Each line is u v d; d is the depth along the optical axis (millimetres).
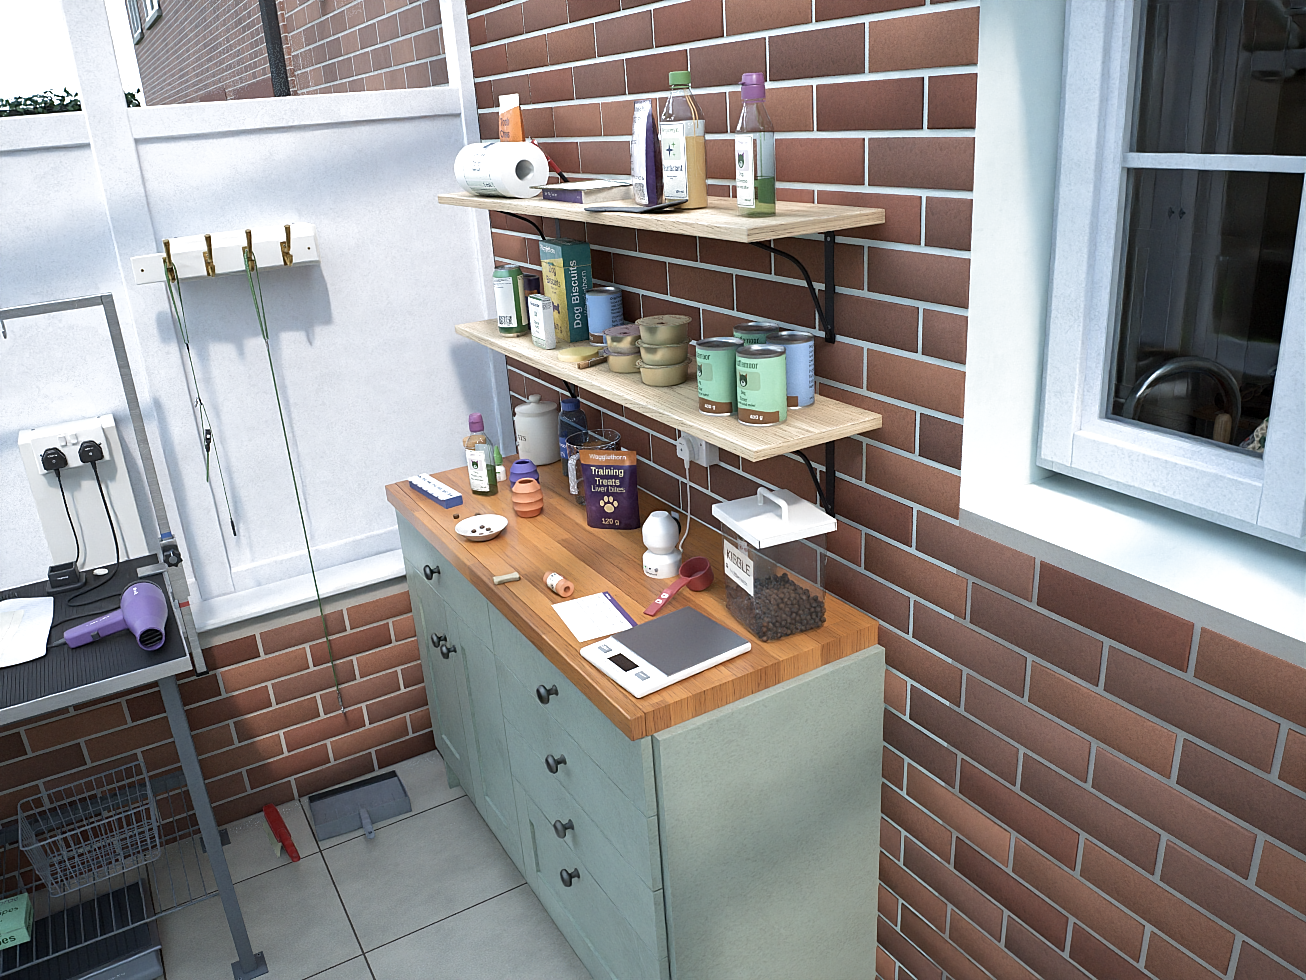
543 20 2123
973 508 1396
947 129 1262
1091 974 1376
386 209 2524
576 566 1890
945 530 1432
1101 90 1213
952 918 1624
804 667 1558
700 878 1546
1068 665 1290
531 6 2157
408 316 2630
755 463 1818
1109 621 1217
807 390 1540
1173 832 1203
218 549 2528
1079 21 1212
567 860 1875
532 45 2196
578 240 2092
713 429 1478
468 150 2070
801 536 1519
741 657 1542
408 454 2737
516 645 1830
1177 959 1240
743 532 1532
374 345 2606
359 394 2622
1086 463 1362
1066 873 1379
